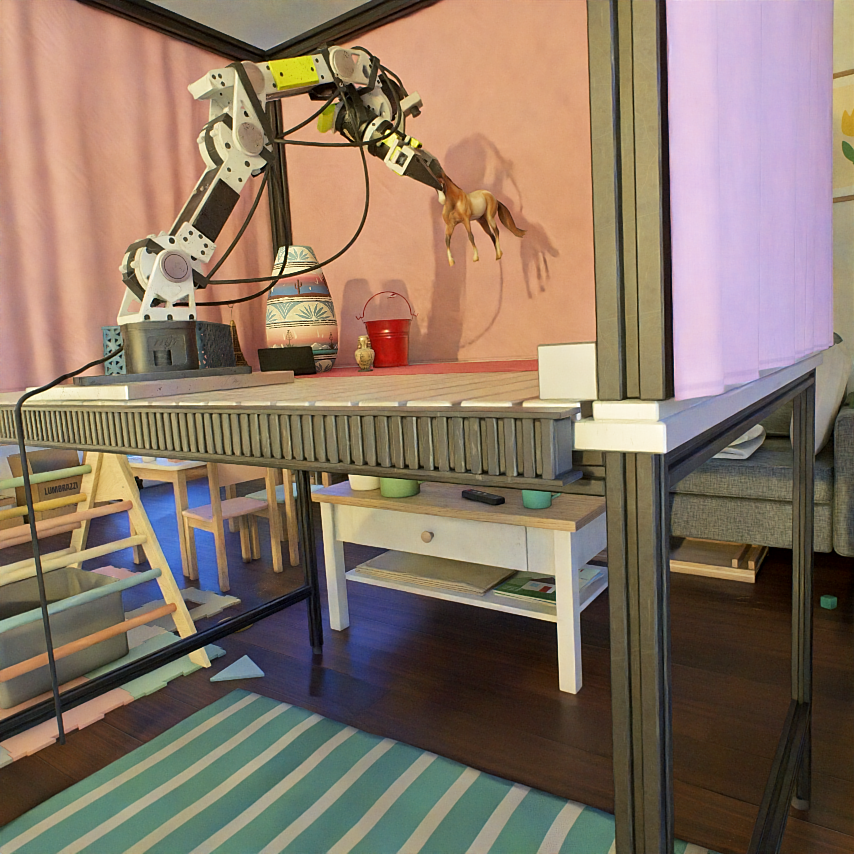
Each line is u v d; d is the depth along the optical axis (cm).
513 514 165.4
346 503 197.8
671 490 243.4
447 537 181.9
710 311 38.2
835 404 218.5
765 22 56.6
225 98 96.6
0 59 128.2
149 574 192.4
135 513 199.5
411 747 145.3
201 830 124.1
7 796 138.4
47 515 375.4
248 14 296.3
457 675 177.7
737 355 46.0
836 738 141.0
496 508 172.4
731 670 171.7
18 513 198.5
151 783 138.8
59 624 182.5
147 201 152.8
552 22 133.8
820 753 136.4
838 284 279.6
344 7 295.3
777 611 205.5
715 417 47.0
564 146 135.9
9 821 130.7
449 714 159.2
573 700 162.0
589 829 117.8
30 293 133.5
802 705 116.8
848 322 279.4
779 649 181.3
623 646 41.3
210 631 164.1
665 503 40.8
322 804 129.2
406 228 161.4
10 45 129.3
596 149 37.1
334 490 207.4
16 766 148.8
